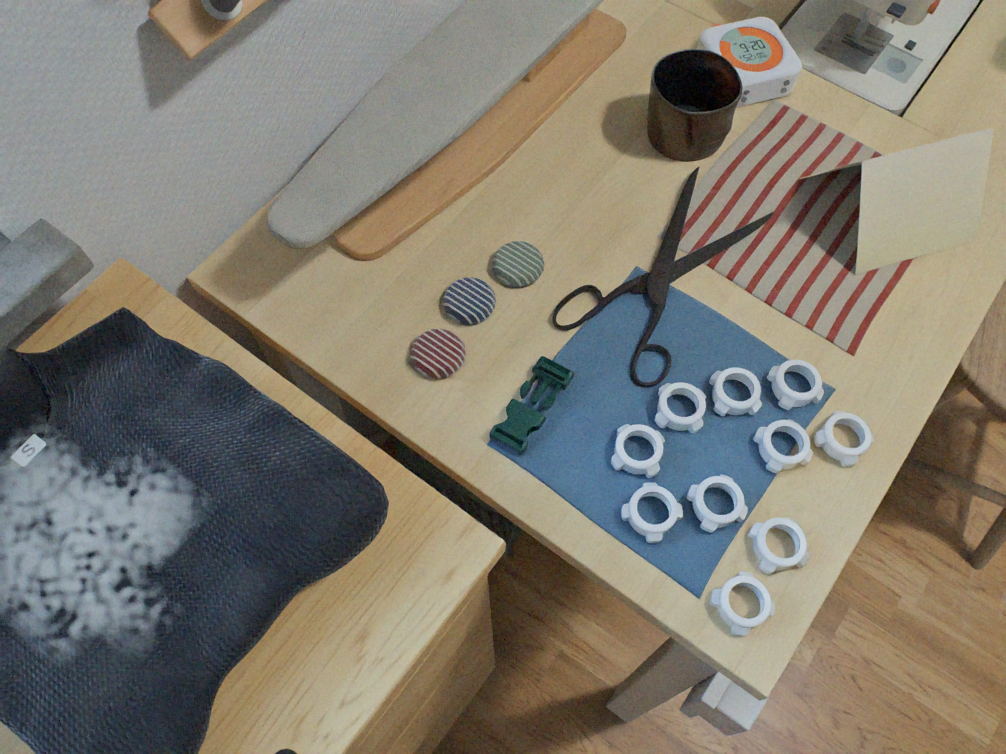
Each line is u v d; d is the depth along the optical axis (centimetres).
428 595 59.7
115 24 61.3
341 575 60.3
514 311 79.9
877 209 78.5
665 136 85.5
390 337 78.6
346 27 82.9
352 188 73.2
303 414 66.1
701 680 81.6
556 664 136.0
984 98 92.5
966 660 136.1
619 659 136.3
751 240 83.6
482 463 73.0
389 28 88.7
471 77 79.2
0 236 64.3
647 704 108.8
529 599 140.7
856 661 136.1
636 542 69.7
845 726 131.7
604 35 94.7
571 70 92.2
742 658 65.6
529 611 139.8
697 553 69.3
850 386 76.4
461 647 87.1
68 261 63.7
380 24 87.1
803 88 93.0
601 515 70.7
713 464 72.8
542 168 87.7
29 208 64.0
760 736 131.1
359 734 55.8
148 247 77.2
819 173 87.5
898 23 97.9
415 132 76.1
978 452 152.7
